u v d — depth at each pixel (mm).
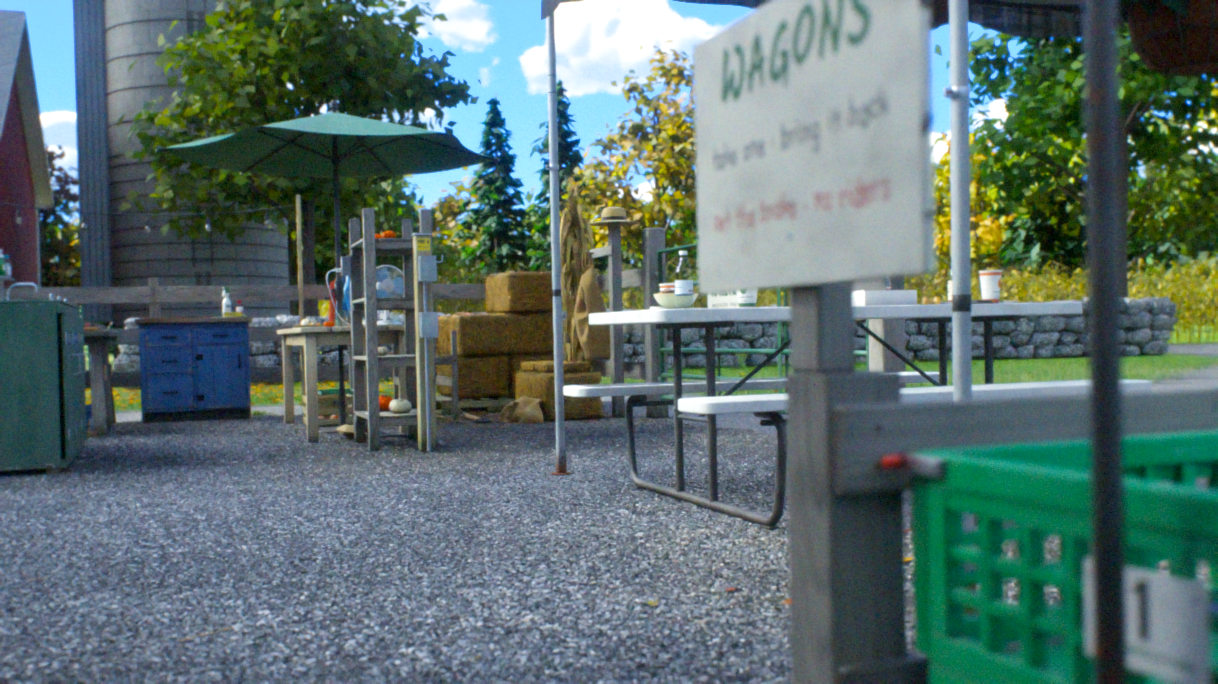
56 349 6044
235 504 4787
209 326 9746
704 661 2356
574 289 9932
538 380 8975
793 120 1186
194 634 2669
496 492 4966
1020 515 995
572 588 3051
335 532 4020
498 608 2866
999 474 1016
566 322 9935
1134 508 875
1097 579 838
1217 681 814
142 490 5292
